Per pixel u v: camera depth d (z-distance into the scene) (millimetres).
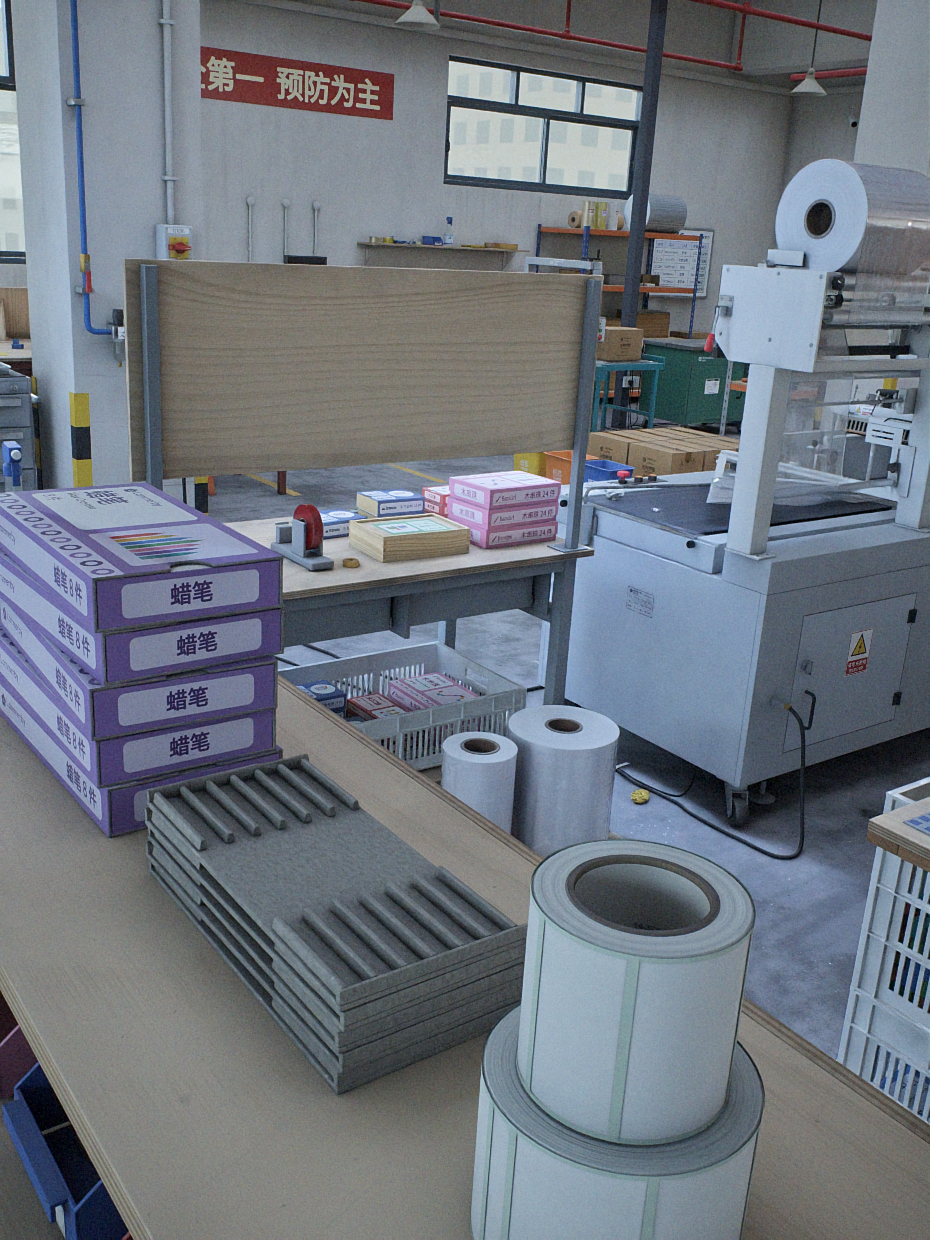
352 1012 425
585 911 332
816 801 3376
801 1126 431
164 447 2273
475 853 609
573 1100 334
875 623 3293
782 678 3114
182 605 587
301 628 2674
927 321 2996
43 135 4102
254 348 2321
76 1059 444
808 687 3195
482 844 619
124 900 549
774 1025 487
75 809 631
